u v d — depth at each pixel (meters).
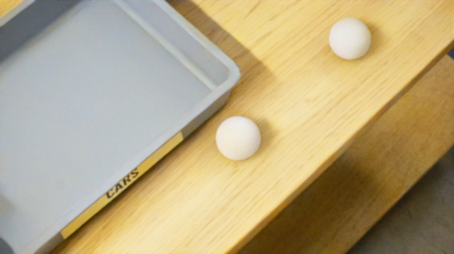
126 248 0.906
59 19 1.017
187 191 0.930
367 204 1.602
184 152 0.948
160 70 0.987
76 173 0.938
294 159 0.941
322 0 1.023
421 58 0.988
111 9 1.023
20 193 0.931
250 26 1.011
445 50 1.004
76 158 0.946
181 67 0.988
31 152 0.950
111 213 0.922
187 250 0.903
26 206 0.924
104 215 0.921
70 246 0.908
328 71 0.984
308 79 0.981
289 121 0.960
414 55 0.990
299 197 1.612
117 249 0.905
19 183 0.935
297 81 0.980
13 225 0.916
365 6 1.018
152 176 0.938
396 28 1.005
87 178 0.936
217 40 1.005
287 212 1.600
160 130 0.957
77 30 1.012
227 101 0.963
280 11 1.018
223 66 0.933
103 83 0.982
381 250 1.795
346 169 1.632
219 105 0.952
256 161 0.942
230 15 1.018
